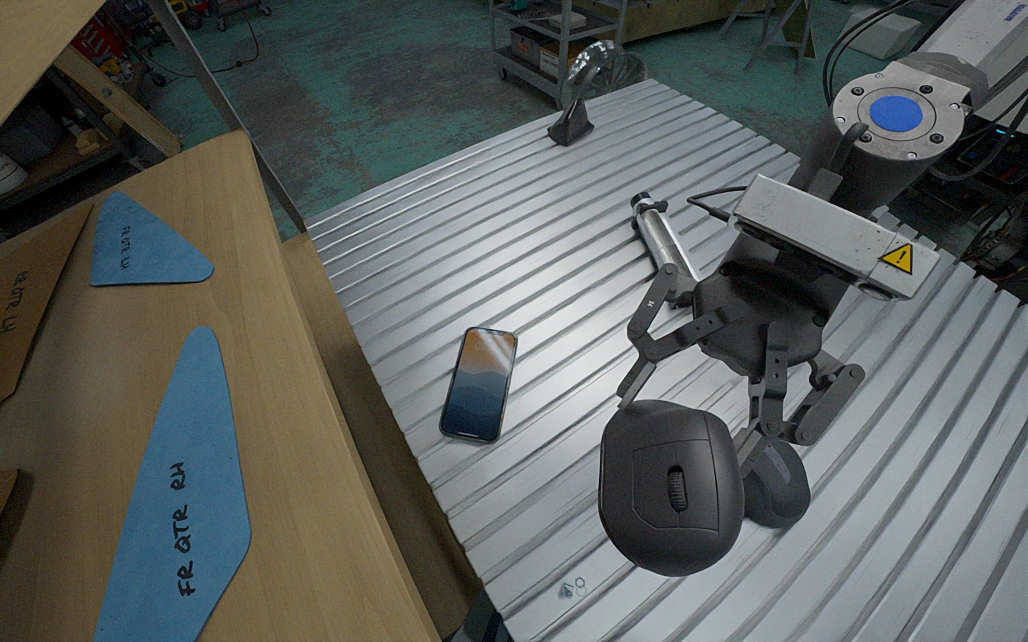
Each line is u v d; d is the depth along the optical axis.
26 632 0.292
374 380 0.840
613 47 1.890
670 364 0.439
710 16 2.983
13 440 0.405
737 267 0.220
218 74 3.410
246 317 0.491
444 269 0.541
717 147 0.677
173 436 0.395
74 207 0.702
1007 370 0.399
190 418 0.407
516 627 0.309
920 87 0.142
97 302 0.531
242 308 0.501
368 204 0.635
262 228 0.592
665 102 0.778
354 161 2.226
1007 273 1.223
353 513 0.350
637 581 0.322
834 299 0.186
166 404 0.417
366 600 0.309
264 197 0.663
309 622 0.300
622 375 0.435
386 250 0.573
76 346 0.485
